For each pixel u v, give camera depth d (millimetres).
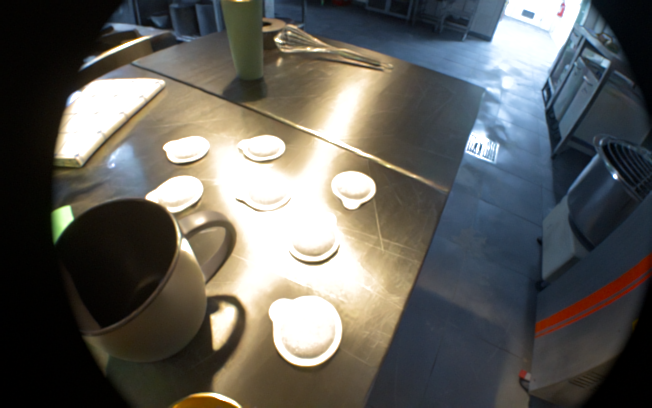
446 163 384
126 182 287
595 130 1795
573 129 1809
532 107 2695
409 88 549
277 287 230
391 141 405
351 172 340
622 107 1591
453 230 1390
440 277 1191
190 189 281
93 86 407
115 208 160
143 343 131
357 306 228
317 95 478
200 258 239
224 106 419
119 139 337
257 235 264
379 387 869
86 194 267
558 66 2948
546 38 6279
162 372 171
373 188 325
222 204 284
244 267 239
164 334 141
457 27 4644
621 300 586
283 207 292
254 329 204
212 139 358
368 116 448
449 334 1020
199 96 434
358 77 555
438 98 534
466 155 1881
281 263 246
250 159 339
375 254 265
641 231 605
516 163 1902
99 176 288
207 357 185
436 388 882
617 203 797
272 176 317
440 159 389
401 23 4482
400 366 923
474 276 1214
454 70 3099
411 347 973
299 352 191
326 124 416
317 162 351
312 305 215
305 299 222
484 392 881
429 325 1037
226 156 338
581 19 4621
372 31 3843
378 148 389
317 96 475
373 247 271
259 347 196
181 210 272
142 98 392
